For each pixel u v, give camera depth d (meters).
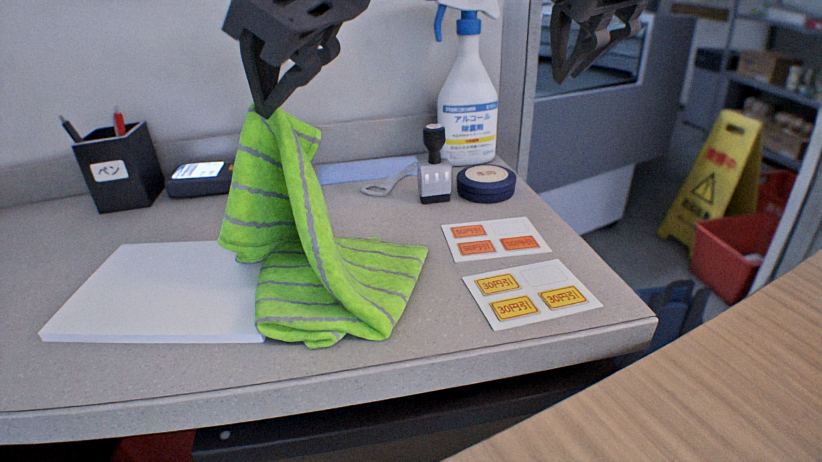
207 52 0.570
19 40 0.504
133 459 0.851
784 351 0.318
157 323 0.349
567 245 0.441
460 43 0.560
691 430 0.269
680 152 2.879
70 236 0.507
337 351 0.328
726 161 1.641
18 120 0.557
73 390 0.299
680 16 1.581
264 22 0.207
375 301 0.348
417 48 0.619
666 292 0.930
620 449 0.263
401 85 0.643
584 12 0.304
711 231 1.671
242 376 0.310
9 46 0.504
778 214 1.683
